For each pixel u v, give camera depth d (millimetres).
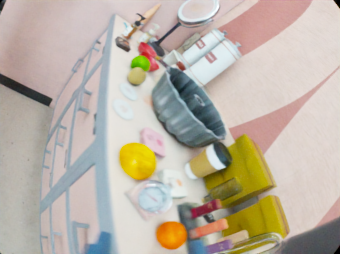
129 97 452
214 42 726
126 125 388
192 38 972
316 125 441
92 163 377
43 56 868
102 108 380
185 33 988
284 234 301
